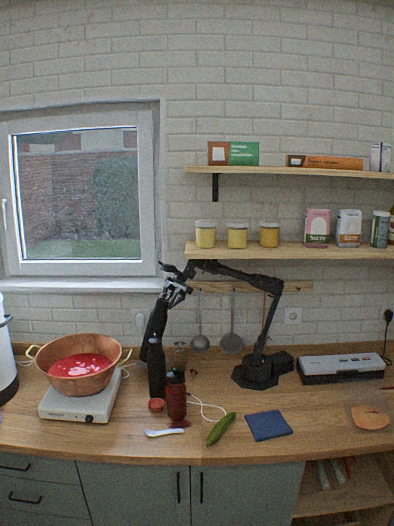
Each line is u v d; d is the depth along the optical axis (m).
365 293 1.600
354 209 1.489
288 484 1.168
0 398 1.276
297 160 1.319
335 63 1.315
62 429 1.197
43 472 1.155
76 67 1.320
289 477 1.157
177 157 1.430
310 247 1.399
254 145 1.297
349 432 1.172
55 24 1.263
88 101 1.361
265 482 1.161
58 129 1.457
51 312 1.621
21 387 1.420
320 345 1.656
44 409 1.212
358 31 1.271
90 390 1.259
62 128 1.456
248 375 1.483
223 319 1.631
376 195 1.471
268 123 1.391
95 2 1.241
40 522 1.251
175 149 1.421
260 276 1.438
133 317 1.618
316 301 1.609
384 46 1.286
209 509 1.203
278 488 1.173
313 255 1.329
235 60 1.319
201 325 1.583
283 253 1.327
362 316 1.633
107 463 1.133
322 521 1.535
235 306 1.613
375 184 1.457
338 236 1.406
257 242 1.487
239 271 1.441
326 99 1.360
